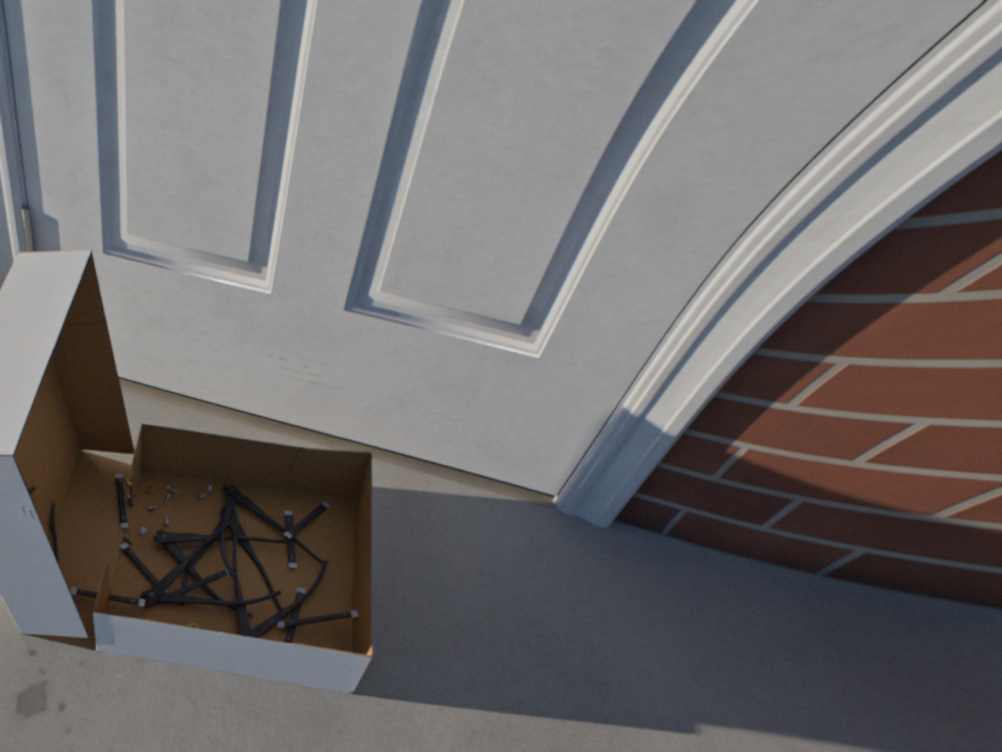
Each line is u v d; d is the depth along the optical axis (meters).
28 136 1.078
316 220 1.008
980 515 1.004
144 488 1.231
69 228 1.172
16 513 0.817
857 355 0.895
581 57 0.772
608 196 0.858
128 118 1.003
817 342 0.893
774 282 0.848
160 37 0.908
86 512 1.185
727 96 0.763
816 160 0.783
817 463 0.998
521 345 1.035
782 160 0.787
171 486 1.236
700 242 0.852
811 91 0.754
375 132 0.895
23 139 1.085
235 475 1.230
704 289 0.885
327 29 0.832
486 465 1.206
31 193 1.150
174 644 0.995
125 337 1.295
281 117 0.934
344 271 1.048
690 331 0.915
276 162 0.980
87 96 0.999
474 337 1.052
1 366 0.831
